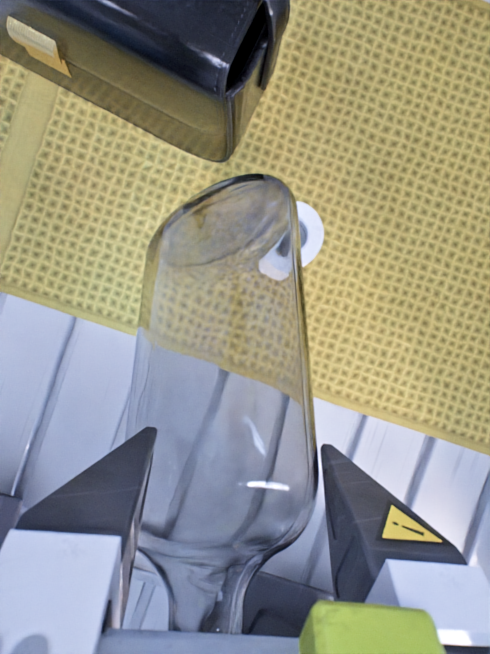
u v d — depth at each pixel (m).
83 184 0.371
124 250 0.374
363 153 0.382
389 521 0.129
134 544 0.129
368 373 0.389
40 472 0.380
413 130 0.384
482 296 0.392
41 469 0.380
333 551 0.141
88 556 0.095
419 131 0.384
